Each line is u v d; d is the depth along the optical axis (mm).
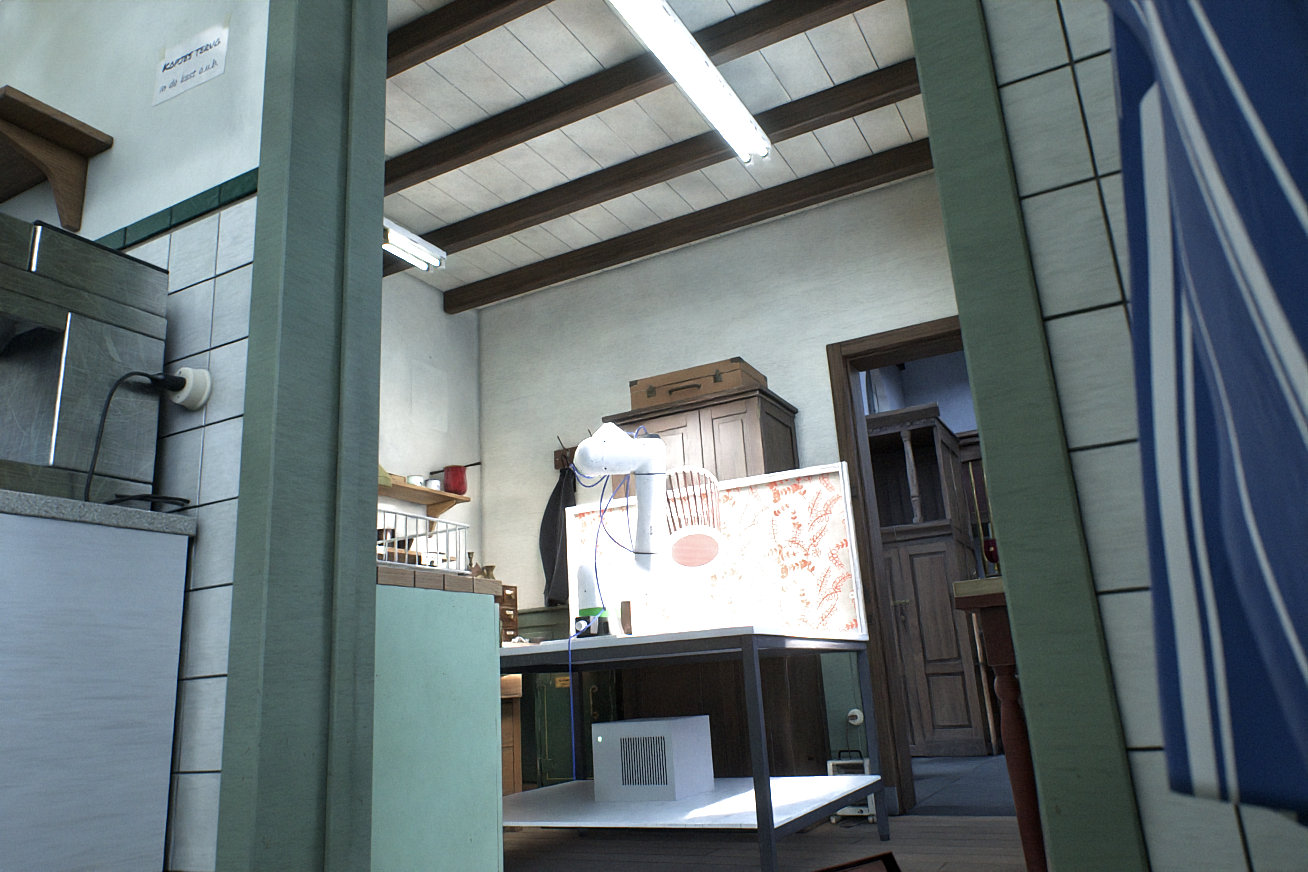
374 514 1542
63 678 1219
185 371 1486
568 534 4393
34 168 1870
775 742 3845
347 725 1393
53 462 1317
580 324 5445
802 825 2657
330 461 1477
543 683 4457
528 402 5507
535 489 5346
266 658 1304
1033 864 1976
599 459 2948
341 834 1346
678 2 3340
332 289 1551
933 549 6967
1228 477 376
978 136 956
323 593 1416
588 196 4378
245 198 1576
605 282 5423
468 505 5413
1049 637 825
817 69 3757
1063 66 945
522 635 5189
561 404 5386
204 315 1554
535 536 5275
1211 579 433
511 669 3747
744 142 3925
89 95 1909
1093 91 921
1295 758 393
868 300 4609
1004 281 911
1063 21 955
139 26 1871
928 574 6952
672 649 2676
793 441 4563
